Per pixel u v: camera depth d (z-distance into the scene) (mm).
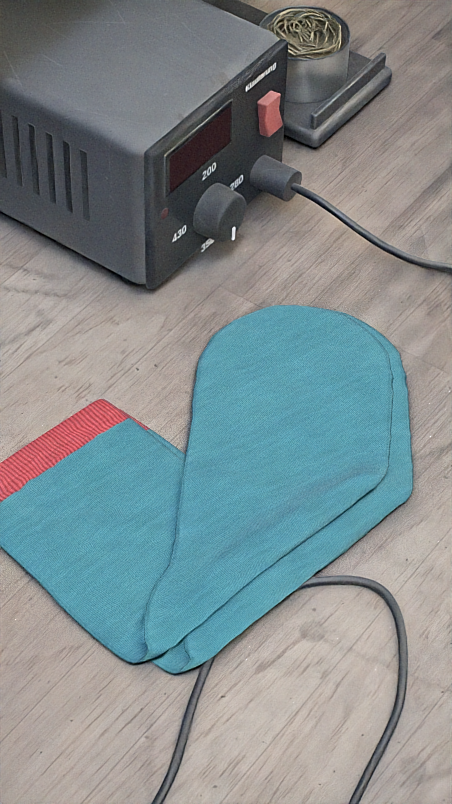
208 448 876
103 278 960
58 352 923
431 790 758
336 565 836
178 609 801
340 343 925
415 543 845
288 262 971
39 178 938
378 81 1057
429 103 1065
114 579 822
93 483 859
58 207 943
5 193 965
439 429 893
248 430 884
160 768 762
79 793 754
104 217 924
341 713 782
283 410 893
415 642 808
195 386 905
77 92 905
